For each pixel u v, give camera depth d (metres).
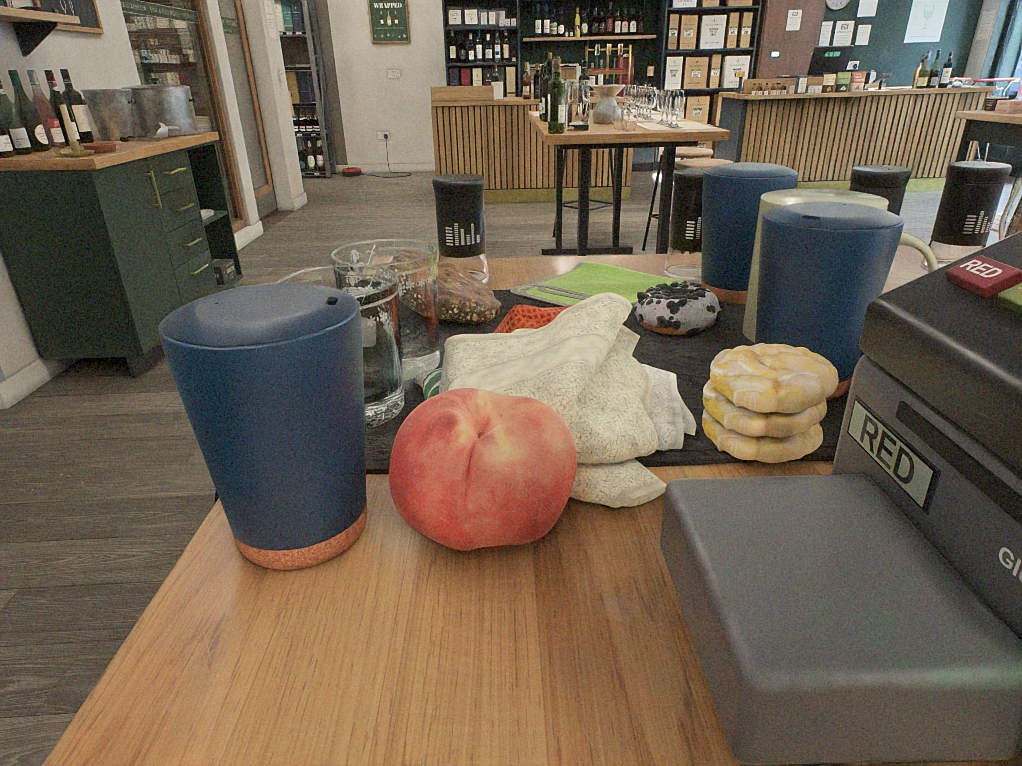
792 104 6.184
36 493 2.084
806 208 0.457
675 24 7.617
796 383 0.387
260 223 5.368
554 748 0.246
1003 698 0.217
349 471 0.328
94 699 0.270
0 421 2.524
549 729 0.253
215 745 0.250
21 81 2.774
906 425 0.289
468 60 8.040
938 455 0.270
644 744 0.247
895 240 0.430
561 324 0.424
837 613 0.237
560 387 0.370
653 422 0.430
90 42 3.245
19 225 2.574
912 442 0.287
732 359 0.419
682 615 0.304
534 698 0.266
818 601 0.243
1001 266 0.281
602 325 0.411
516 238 5.103
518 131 6.243
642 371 0.451
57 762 0.246
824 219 0.429
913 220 5.377
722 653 0.237
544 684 0.271
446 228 0.747
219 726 0.257
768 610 0.239
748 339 0.597
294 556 0.328
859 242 0.420
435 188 0.737
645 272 0.812
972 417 0.250
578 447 0.368
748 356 0.415
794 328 0.459
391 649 0.289
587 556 0.342
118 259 2.652
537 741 0.249
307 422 0.296
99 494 2.071
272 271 4.369
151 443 2.351
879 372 0.314
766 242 0.459
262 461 0.298
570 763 0.241
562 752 0.245
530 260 0.874
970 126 4.298
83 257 2.631
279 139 6.013
